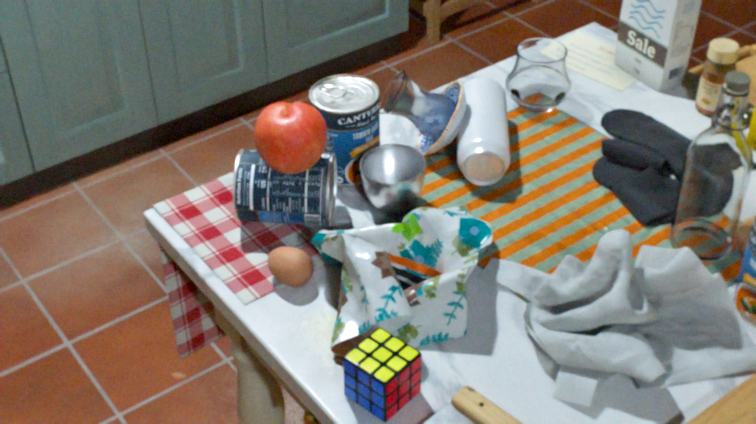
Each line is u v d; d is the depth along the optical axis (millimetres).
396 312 1081
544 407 1058
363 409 1060
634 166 1361
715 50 1406
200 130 2994
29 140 2632
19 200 2752
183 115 2883
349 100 1309
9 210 2720
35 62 2535
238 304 1184
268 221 1266
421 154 1291
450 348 1125
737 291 1156
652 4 1464
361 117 1295
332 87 1331
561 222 1286
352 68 3242
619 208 1306
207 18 2773
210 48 2827
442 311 1120
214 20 2790
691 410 1052
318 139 1194
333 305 1180
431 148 1355
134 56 2695
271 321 1161
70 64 2596
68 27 2543
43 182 2772
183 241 1272
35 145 2649
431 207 1314
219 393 2216
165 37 2722
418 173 1315
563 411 1054
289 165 1193
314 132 1189
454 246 1223
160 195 2759
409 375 1041
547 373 1094
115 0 2582
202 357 2298
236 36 2868
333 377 1095
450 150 1409
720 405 1025
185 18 2732
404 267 1183
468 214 1298
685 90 1518
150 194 2763
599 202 1316
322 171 1235
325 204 1233
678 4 1427
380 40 3254
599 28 1666
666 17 1450
